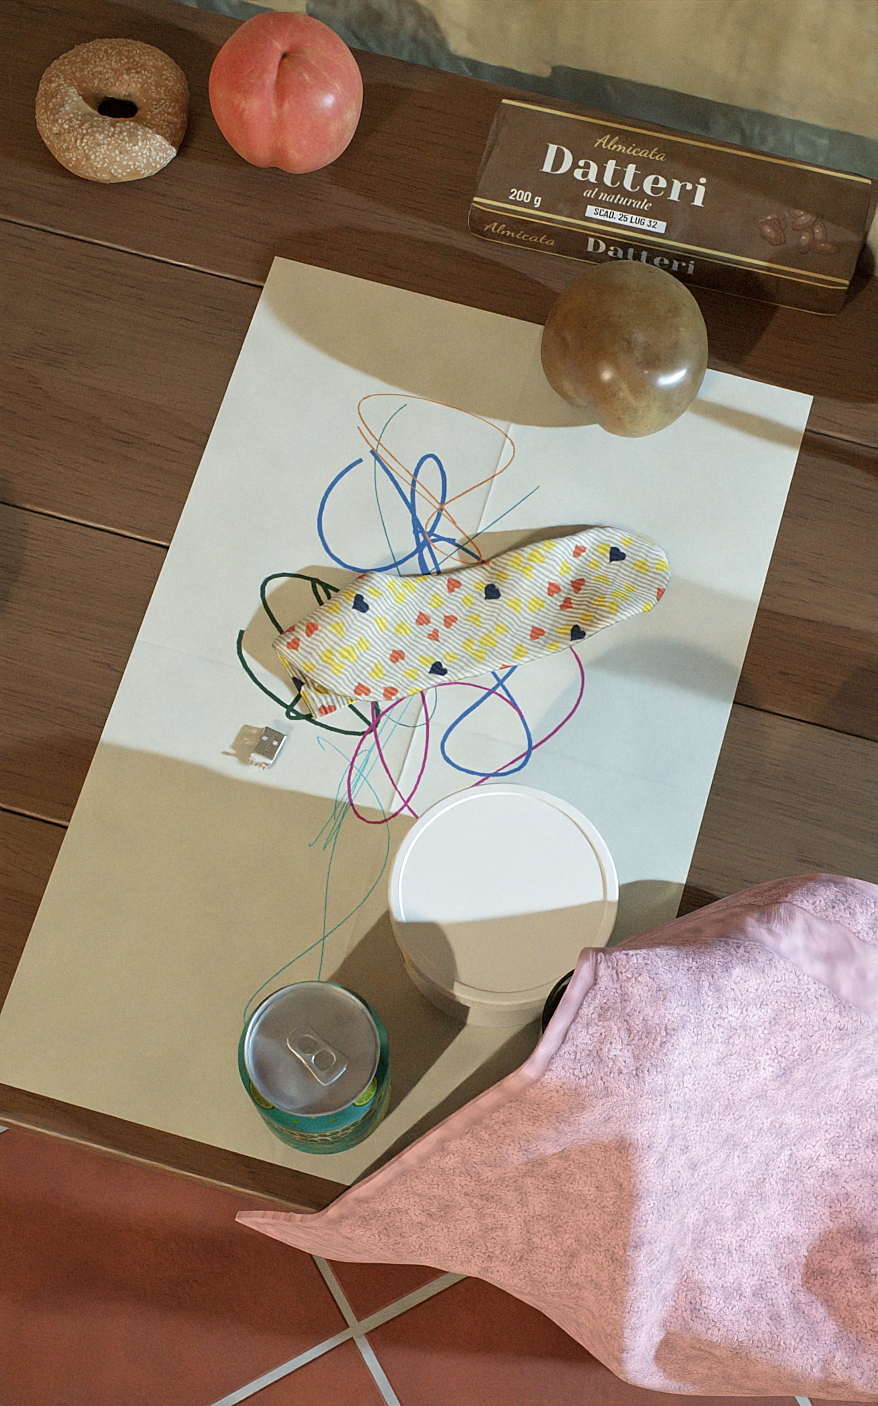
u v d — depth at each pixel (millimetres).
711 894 963
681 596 1009
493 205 1039
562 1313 960
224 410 1037
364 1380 1626
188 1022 942
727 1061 823
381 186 1079
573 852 884
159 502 1022
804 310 1056
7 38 1104
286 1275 1650
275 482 1025
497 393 1042
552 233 1046
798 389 1045
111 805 973
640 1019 795
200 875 963
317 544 1015
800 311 1059
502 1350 1634
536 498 1024
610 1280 868
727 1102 837
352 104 1034
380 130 1089
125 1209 1664
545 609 1002
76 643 998
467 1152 845
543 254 1067
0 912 957
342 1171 922
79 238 1069
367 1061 827
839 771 983
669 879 965
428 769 980
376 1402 1621
